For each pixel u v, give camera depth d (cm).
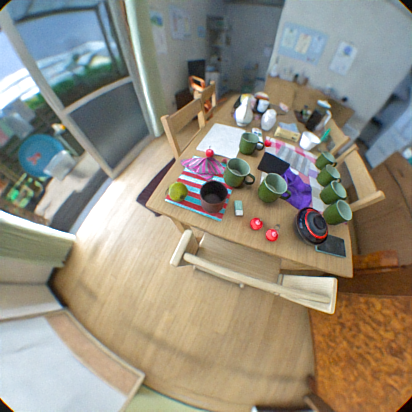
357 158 45.4
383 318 18.9
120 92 99.8
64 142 143.5
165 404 38.3
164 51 110.6
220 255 51.5
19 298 37.0
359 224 101.2
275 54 120.0
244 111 55.6
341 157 57.3
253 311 79.2
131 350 61.0
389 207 66.5
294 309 76.8
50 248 73.2
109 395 24.8
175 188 37.1
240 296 85.6
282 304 80.0
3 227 34.8
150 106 137.1
